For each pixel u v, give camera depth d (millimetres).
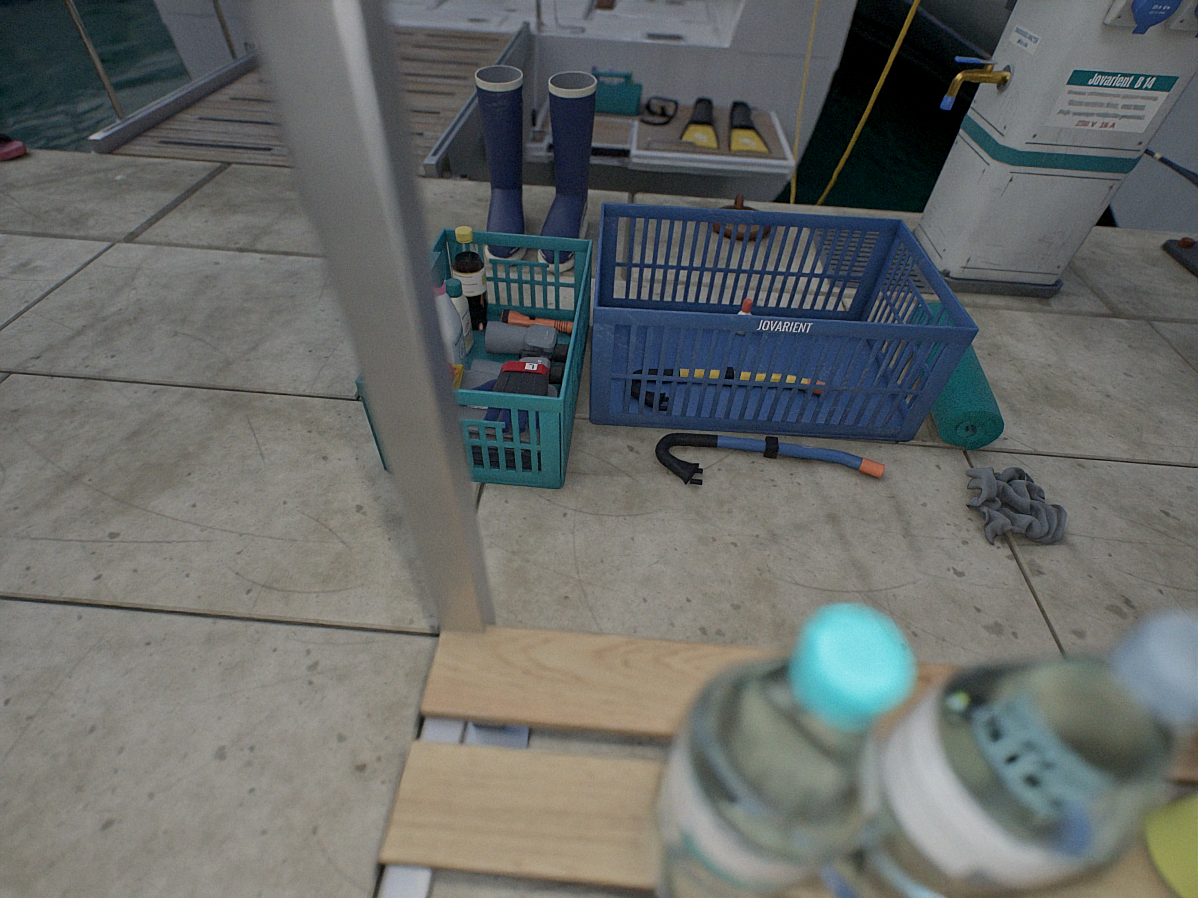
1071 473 1062
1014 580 902
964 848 279
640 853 430
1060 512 959
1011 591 888
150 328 1241
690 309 1347
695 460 1047
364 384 330
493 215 1487
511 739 708
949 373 982
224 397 1107
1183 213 3375
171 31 3260
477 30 3137
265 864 619
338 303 293
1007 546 945
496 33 3109
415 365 318
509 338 1174
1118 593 892
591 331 1301
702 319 924
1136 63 1129
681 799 284
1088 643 833
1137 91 1161
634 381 1140
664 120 3112
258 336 1238
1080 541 957
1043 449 1104
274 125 2071
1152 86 1153
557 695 505
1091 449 1109
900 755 313
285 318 1286
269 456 1010
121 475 968
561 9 3579
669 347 1258
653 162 2810
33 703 719
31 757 679
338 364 1186
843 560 914
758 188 3638
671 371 1165
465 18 3310
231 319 1275
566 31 3199
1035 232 1372
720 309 1344
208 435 1038
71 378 1125
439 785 454
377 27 227
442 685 507
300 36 212
